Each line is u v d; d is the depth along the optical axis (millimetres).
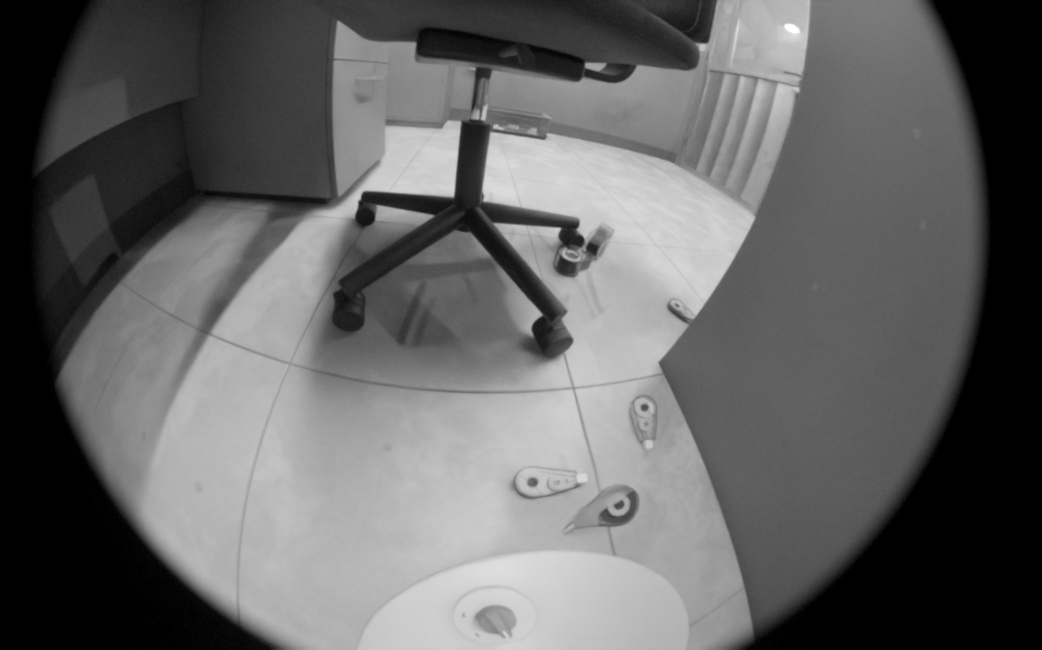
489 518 171
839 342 105
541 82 1881
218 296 298
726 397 227
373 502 159
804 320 153
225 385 191
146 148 269
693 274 630
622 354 390
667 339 424
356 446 209
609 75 414
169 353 164
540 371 351
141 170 264
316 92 469
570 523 164
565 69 335
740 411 198
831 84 111
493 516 173
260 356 254
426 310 414
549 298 365
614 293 524
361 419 240
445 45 272
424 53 271
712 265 690
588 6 172
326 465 176
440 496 185
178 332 200
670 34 202
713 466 197
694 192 1449
